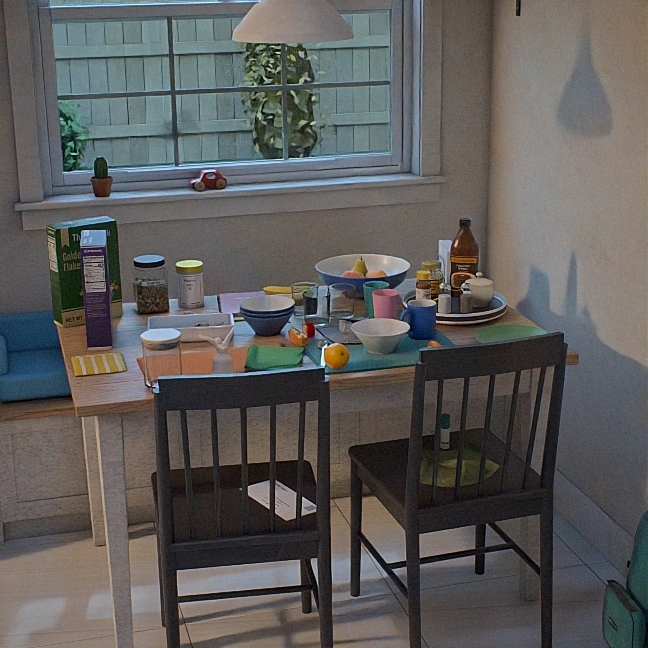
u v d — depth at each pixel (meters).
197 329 3.393
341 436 4.096
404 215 4.373
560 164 3.844
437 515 3.105
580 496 3.903
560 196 3.864
